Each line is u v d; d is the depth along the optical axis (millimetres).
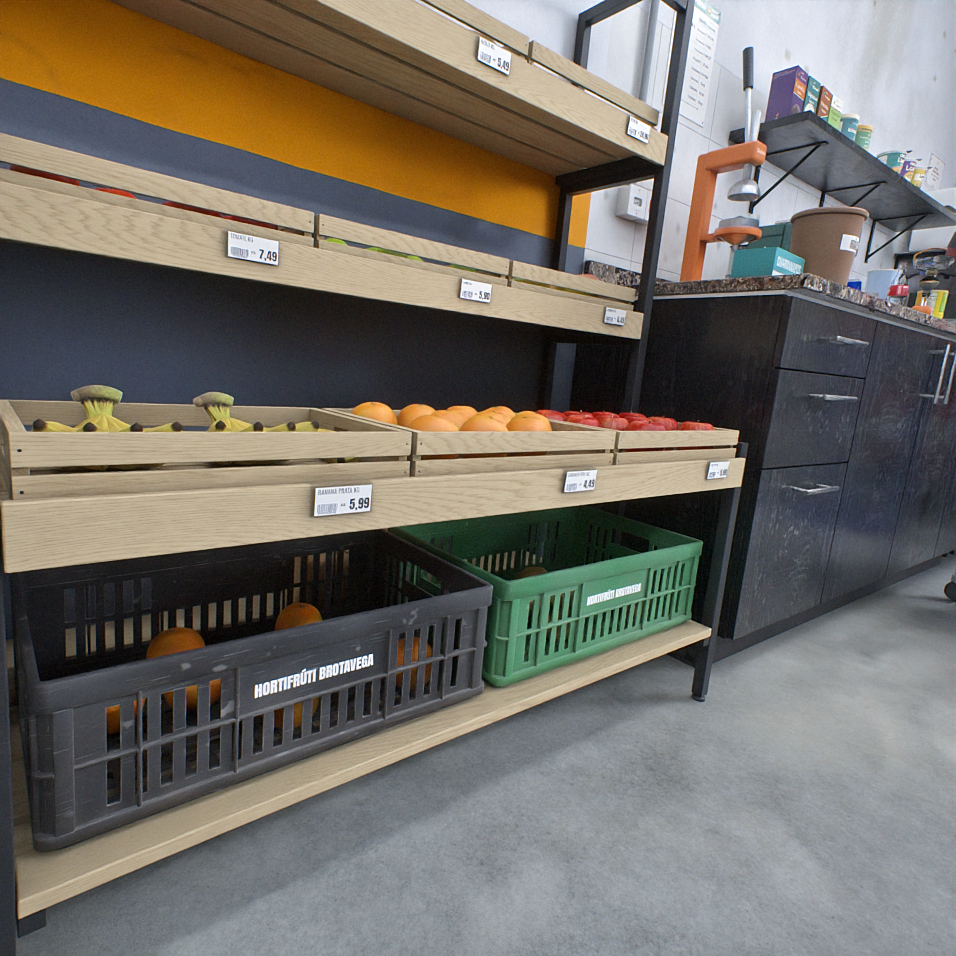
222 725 672
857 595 2051
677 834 925
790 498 1427
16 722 791
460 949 717
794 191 2252
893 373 1671
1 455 608
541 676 1010
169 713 835
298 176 1141
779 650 1604
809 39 2111
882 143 2609
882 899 847
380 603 1156
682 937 759
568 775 1034
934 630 1849
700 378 1409
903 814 1021
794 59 2080
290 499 619
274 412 874
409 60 1003
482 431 792
